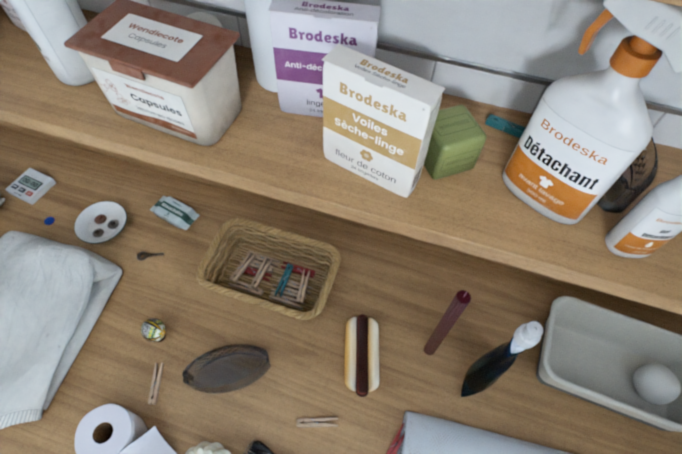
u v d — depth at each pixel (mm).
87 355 831
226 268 931
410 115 441
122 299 892
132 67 493
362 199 544
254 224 908
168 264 936
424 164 566
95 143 602
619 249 498
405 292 915
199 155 575
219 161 571
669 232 457
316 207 558
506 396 810
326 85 475
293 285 901
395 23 589
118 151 600
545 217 536
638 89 399
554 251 511
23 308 820
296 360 835
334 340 857
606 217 538
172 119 553
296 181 556
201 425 772
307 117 616
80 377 810
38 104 618
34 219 988
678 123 574
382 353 846
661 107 562
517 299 912
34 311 821
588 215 539
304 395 802
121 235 971
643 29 355
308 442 761
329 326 872
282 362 833
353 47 517
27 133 1123
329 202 541
